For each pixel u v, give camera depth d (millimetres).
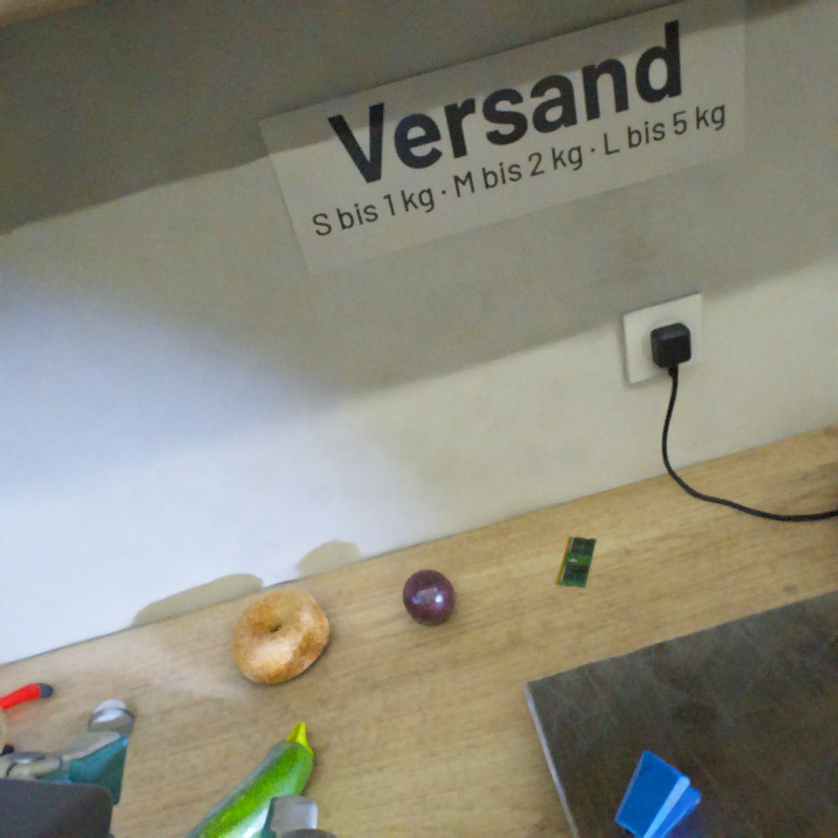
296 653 726
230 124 609
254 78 595
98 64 573
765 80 662
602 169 672
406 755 642
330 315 708
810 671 565
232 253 663
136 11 559
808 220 739
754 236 738
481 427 801
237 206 643
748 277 760
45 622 839
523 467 838
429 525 858
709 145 677
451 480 830
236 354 712
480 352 754
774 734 531
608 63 627
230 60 586
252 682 748
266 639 729
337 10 580
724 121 668
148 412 728
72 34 560
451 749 636
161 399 723
